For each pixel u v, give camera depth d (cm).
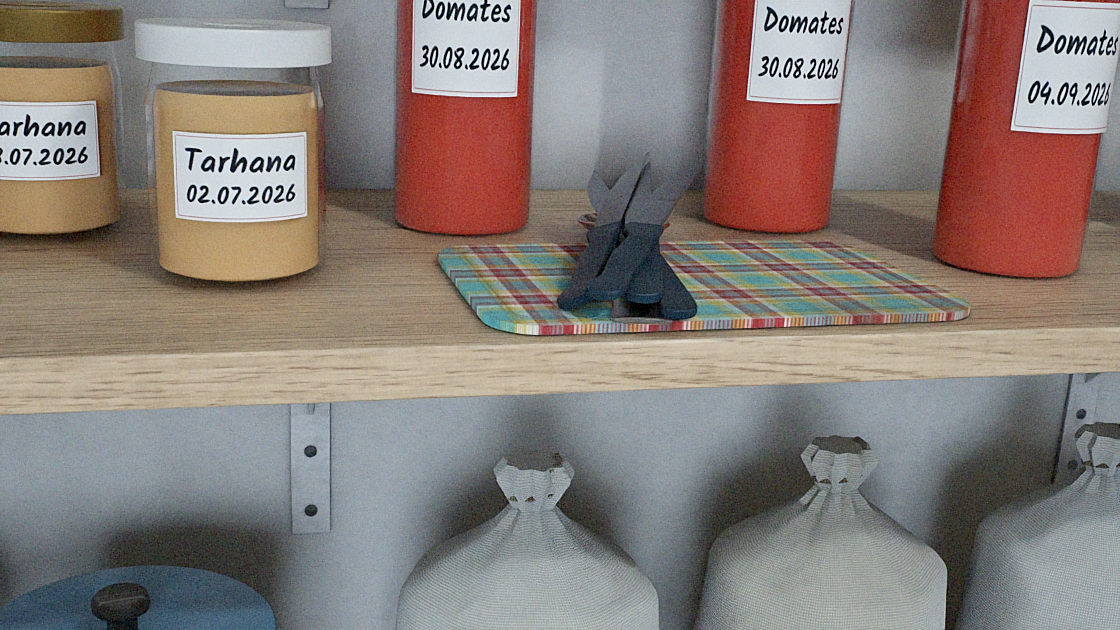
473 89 59.4
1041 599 69.1
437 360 44.4
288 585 79.1
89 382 41.6
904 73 79.4
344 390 43.9
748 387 83.1
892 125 80.3
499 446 79.9
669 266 50.7
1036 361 50.6
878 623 64.2
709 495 84.7
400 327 46.3
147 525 75.7
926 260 61.5
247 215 48.6
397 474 78.7
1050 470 91.1
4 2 56.5
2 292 48.3
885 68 79.0
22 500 73.4
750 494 85.5
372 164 72.9
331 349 43.4
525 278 52.6
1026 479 90.8
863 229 68.3
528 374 45.4
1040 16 55.2
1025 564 69.6
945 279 57.8
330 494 78.0
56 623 59.5
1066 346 50.8
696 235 64.7
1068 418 89.7
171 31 46.6
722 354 47.1
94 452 73.7
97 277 51.1
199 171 48.0
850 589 64.2
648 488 83.4
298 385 43.4
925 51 79.4
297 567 78.9
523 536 62.5
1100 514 70.1
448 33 58.6
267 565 78.3
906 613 64.5
